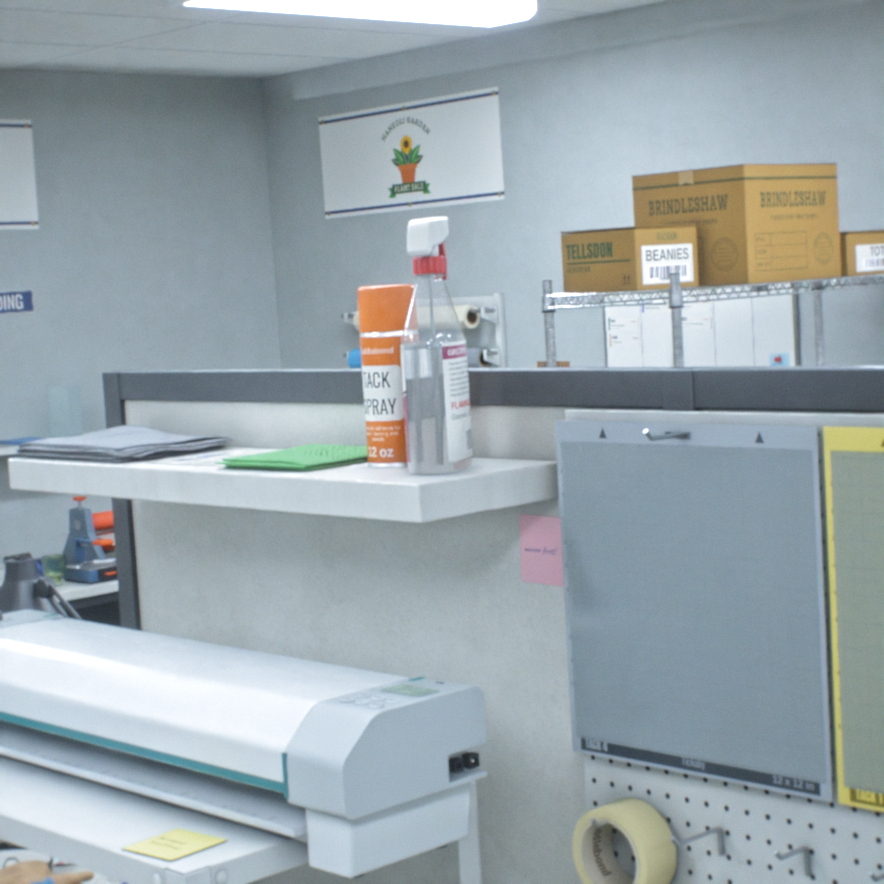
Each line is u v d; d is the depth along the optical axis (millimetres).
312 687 1942
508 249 6667
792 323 5793
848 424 1709
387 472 1996
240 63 7018
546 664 2056
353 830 1810
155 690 2046
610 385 1936
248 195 7551
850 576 1704
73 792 2117
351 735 1799
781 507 1750
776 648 1771
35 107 6862
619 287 4616
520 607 2076
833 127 5623
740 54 5844
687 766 1868
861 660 1705
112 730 2071
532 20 6290
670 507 1849
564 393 1984
